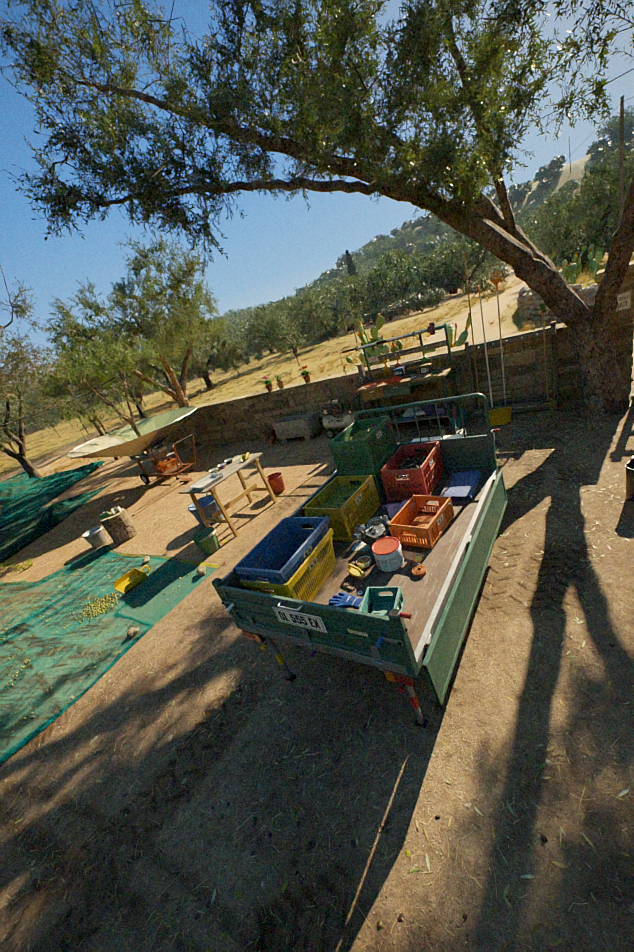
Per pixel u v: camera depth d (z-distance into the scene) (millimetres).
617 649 2187
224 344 28579
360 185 3795
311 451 7230
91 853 2056
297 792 2020
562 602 2579
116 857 2002
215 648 3193
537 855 1545
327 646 2016
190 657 3186
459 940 1409
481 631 2565
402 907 1527
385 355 6582
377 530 2606
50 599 4923
